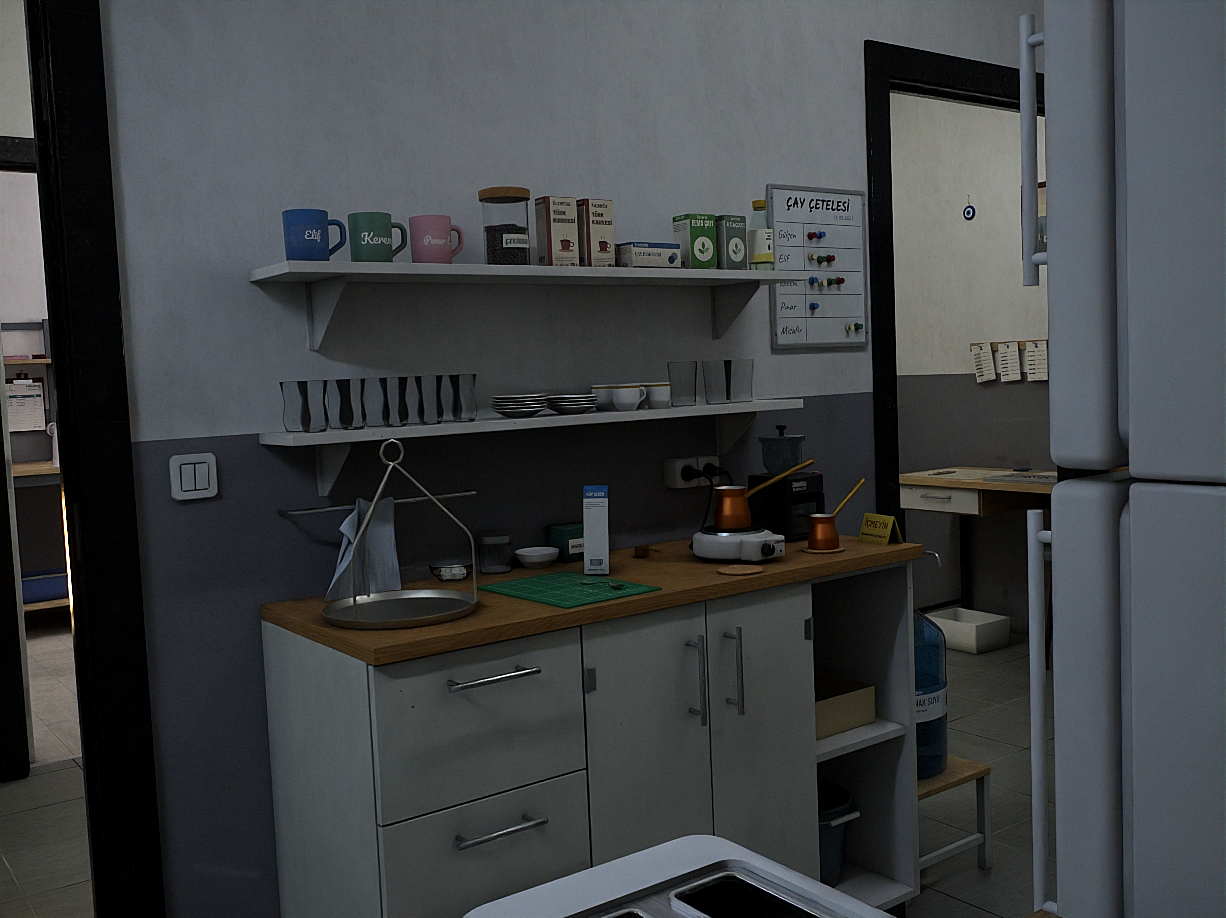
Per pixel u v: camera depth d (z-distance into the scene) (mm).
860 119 3131
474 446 2465
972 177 5420
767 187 2930
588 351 2630
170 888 2122
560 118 2565
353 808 1913
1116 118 812
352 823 1921
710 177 2826
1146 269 790
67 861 3245
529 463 2547
